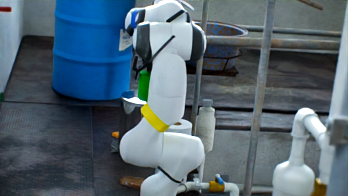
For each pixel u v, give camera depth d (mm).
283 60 4808
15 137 3045
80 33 3501
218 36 3430
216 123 3517
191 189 2738
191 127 2750
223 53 3543
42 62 4198
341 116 1172
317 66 4739
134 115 2889
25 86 3731
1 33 3412
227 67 3609
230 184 2762
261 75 1874
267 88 4127
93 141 3136
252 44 3438
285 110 3773
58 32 3582
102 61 3544
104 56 3545
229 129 3504
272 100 3911
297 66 4688
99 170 2846
